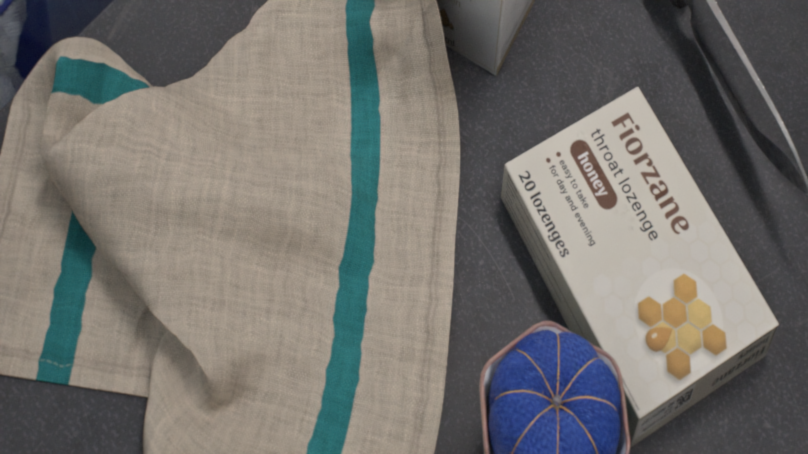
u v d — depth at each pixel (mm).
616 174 622
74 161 598
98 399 585
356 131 652
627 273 599
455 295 617
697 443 590
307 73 663
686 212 615
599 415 533
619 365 579
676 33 691
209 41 674
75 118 625
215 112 644
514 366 542
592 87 673
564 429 530
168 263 590
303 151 636
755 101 637
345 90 662
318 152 637
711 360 582
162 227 595
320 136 648
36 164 635
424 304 607
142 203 594
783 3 704
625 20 693
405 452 580
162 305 579
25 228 619
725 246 608
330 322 603
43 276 609
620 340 584
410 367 593
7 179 630
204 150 619
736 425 595
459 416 590
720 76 667
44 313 601
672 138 662
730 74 654
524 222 621
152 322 602
